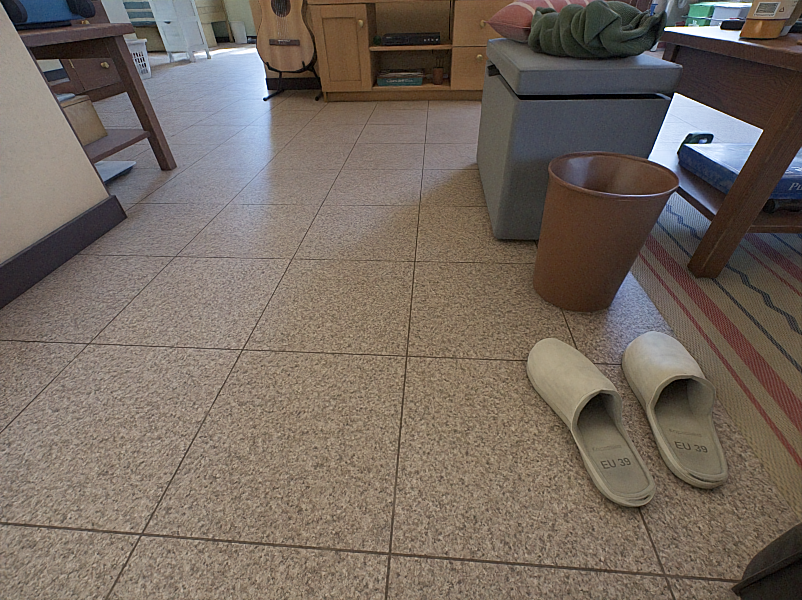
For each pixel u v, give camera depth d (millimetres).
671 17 3850
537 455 526
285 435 560
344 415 584
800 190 812
